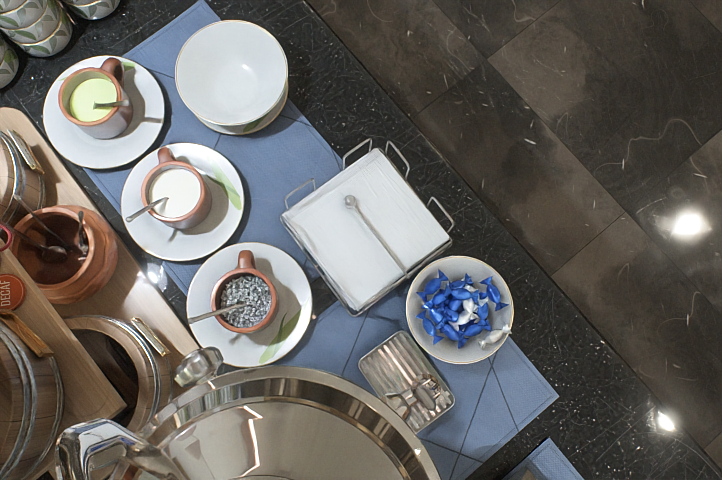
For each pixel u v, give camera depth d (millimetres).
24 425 596
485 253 965
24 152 890
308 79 1009
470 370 932
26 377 606
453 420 919
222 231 945
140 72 985
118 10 1023
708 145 1933
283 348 915
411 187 974
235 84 987
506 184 1899
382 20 1984
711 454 1774
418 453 425
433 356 934
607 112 1946
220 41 968
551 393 928
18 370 602
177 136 986
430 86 1949
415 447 426
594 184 1905
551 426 922
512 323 947
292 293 933
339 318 941
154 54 1008
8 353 602
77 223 912
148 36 1016
